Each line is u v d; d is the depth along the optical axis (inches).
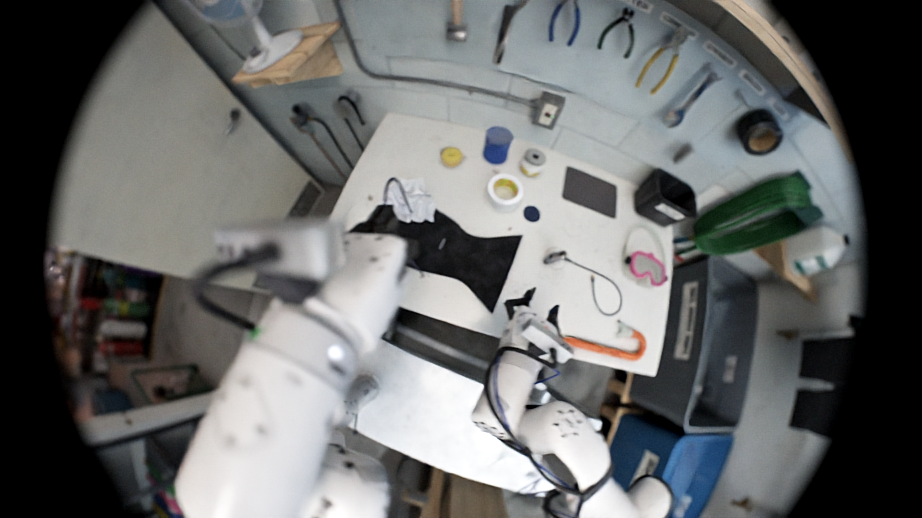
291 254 3.87
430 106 29.82
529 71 19.76
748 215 17.51
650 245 27.88
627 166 27.56
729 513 15.74
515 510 48.98
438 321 60.79
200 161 27.67
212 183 32.23
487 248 27.50
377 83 27.09
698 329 32.39
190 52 15.10
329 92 29.92
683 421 27.81
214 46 17.95
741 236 23.67
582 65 16.77
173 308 60.71
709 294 31.69
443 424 30.50
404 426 30.40
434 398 31.31
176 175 24.02
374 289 6.41
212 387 55.21
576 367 57.87
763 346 27.16
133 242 19.29
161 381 53.80
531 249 27.77
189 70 16.86
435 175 29.82
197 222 31.99
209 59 20.35
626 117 20.61
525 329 13.75
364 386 27.77
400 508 33.07
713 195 22.88
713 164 18.43
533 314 17.75
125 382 51.12
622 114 20.52
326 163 55.72
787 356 20.21
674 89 13.99
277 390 3.63
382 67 24.15
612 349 24.42
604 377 57.01
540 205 28.93
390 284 7.09
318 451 3.83
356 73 25.59
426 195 28.15
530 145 30.86
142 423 19.85
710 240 29.38
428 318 60.95
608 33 12.56
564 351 13.29
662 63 12.44
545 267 27.33
